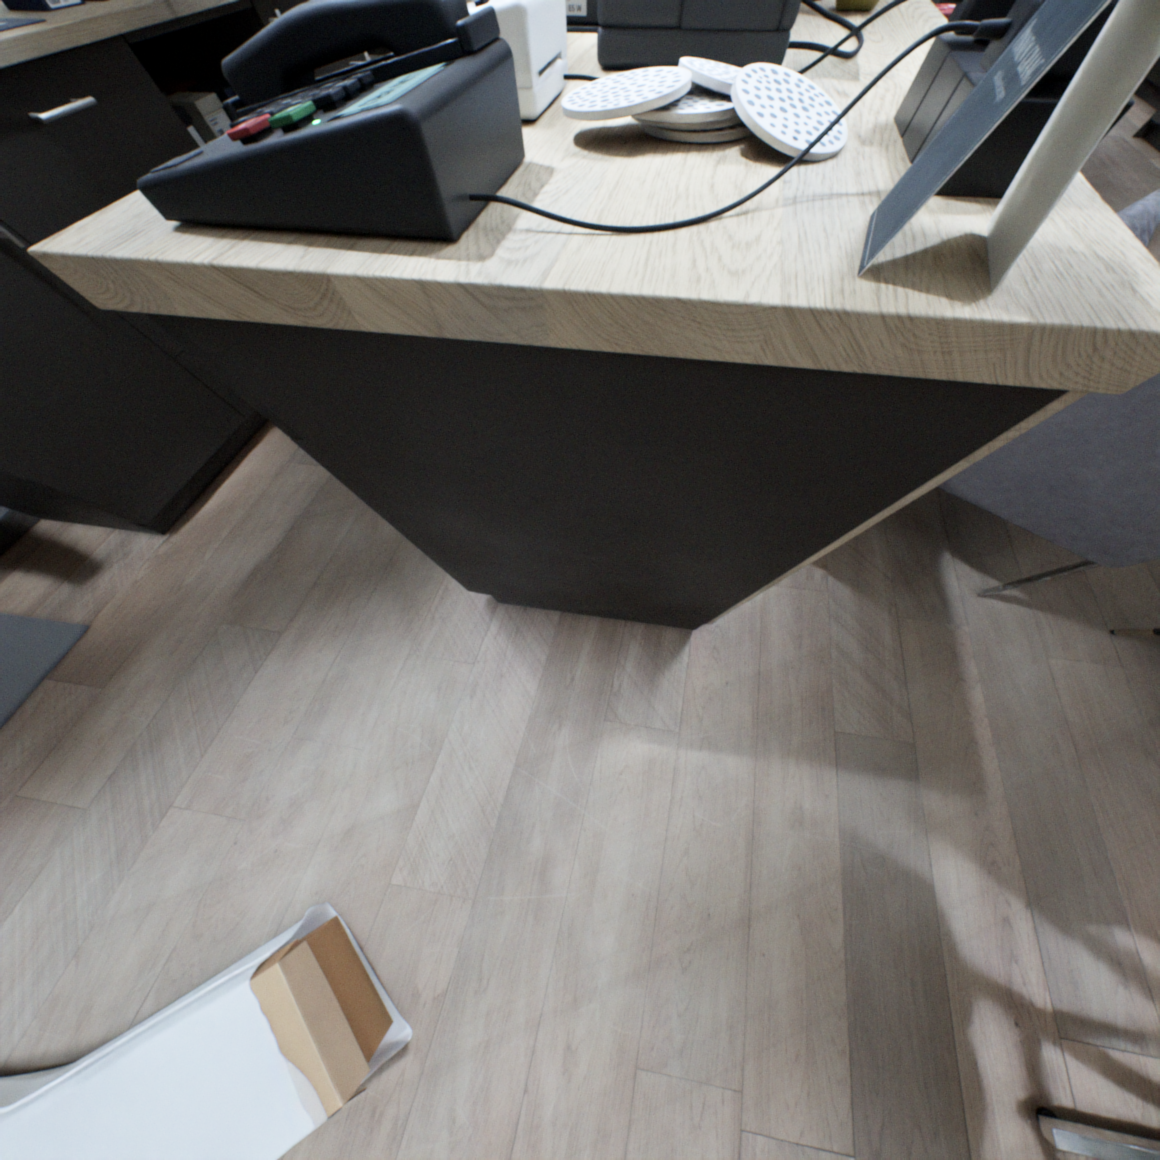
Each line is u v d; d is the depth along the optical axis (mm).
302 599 1134
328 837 860
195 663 1047
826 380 252
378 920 792
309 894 813
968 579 1145
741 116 278
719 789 897
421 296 229
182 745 951
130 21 884
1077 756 923
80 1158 557
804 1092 679
